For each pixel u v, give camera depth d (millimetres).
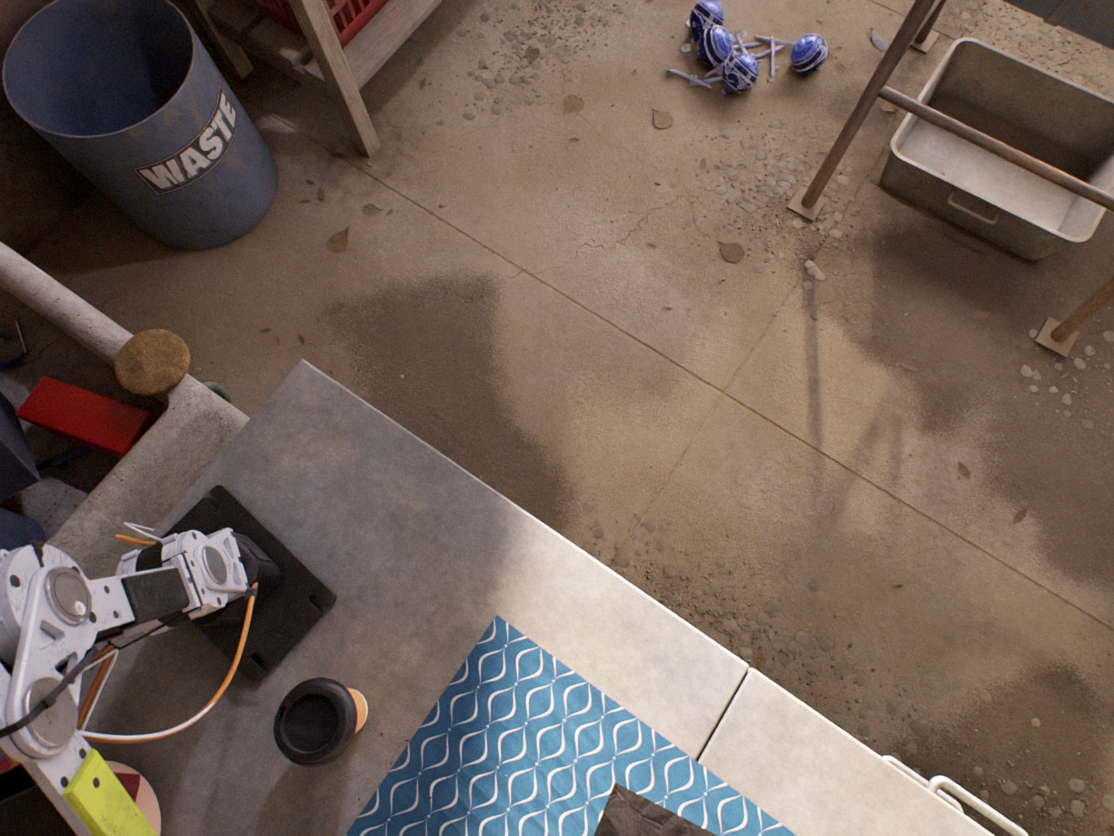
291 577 838
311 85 1840
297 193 1945
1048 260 1853
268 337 1818
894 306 1821
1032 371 1763
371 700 808
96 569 1003
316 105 2030
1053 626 1585
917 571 1624
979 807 890
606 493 1686
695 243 1883
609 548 1648
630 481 1694
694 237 1889
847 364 1775
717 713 799
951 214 1860
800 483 1687
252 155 1798
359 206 1930
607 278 1856
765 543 1646
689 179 1942
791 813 769
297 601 830
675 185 1937
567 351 1796
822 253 1869
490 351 1799
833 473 1694
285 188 1950
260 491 881
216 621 766
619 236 1893
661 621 829
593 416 1744
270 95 2042
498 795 777
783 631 1588
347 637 828
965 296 1826
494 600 838
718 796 774
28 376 1185
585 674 813
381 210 1926
